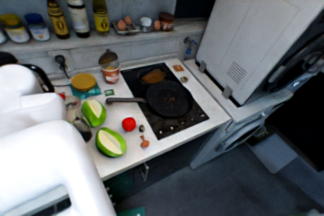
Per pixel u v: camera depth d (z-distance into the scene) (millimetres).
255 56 750
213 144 1124
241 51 803
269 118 2137
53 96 389
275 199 1498
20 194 170
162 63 1047
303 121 1747
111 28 876
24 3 649
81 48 771
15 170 164
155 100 830
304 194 1580
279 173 1674
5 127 224
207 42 980
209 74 1097
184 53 1162
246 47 775
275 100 1056
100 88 829
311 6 541
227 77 927
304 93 1664
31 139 178
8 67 371
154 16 960
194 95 919
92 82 780
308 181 1676
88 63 846
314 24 578
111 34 838
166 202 1325
